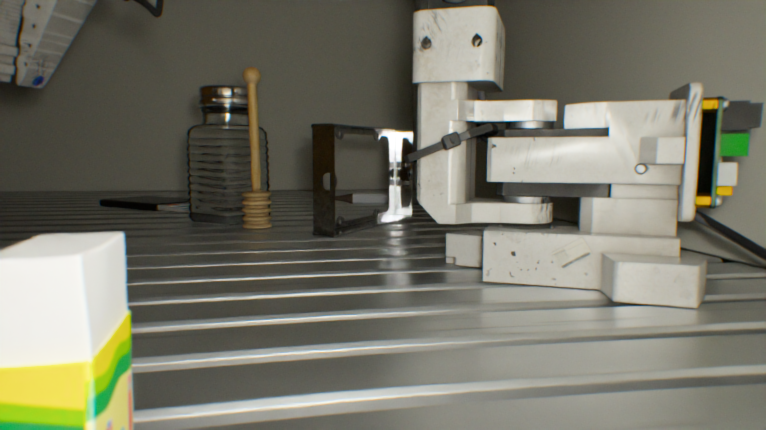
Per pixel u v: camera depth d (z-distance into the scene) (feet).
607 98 1.350
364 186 2.677
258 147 1.347
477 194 2.162
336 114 2.617
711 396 0.456
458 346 0.583
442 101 0.810
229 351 0.543
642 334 0.622
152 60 2.447
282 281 0.822
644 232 0.787
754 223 0.963
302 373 0.489
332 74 2.595
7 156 2.384
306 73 2.572
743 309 0.703
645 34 1.220
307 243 1.151
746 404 0.444
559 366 0.510
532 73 1.715
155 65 2.451
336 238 1.227
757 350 0.562
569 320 0.646
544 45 1.643
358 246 1.125
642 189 0.786
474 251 0.920
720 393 0.462
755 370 0.521
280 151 2.586
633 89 1.258
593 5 1.405
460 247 0.931
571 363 0.518
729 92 1.009
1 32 1.088
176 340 0.575
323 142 1.212
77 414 0.234
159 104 2.470
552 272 0.797
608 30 1.346
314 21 2.556
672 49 1.142
